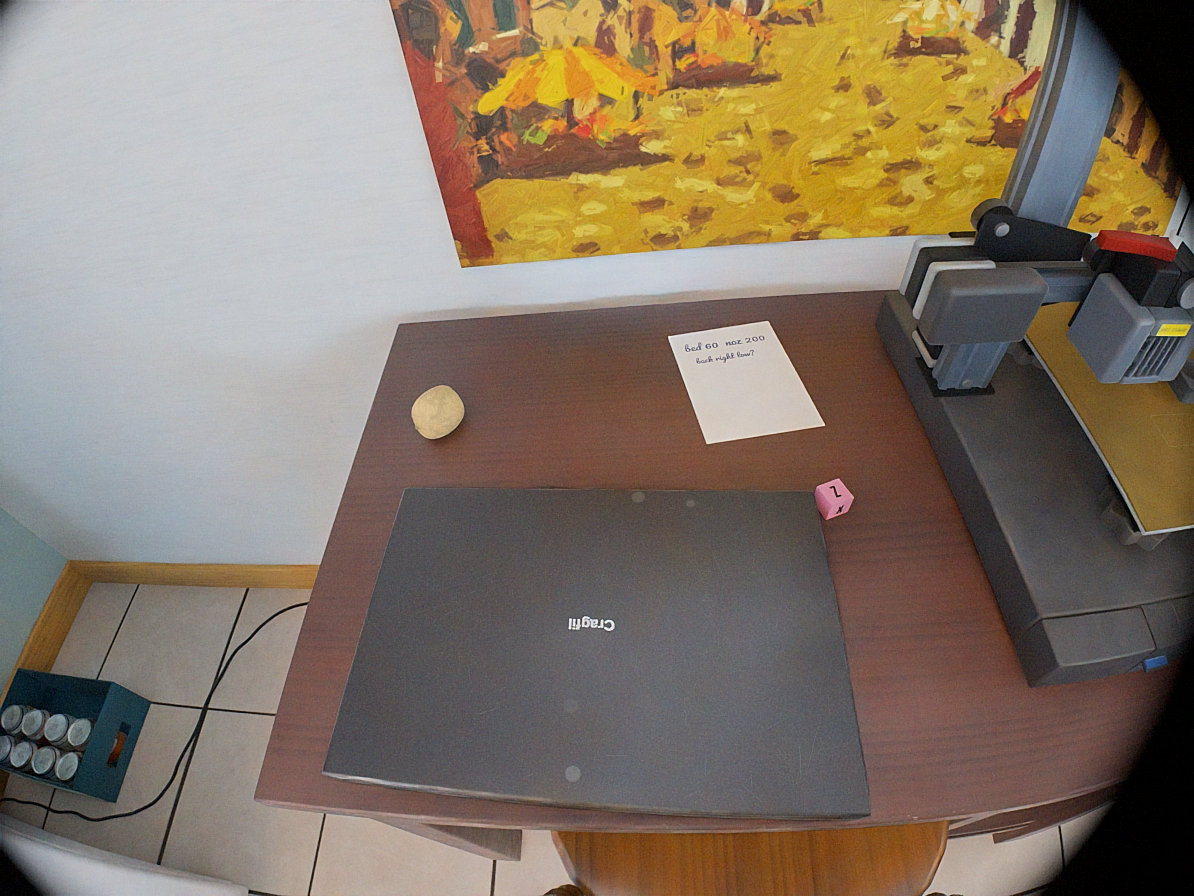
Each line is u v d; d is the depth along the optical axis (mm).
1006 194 345
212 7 467
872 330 582
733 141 524
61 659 1266
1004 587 370
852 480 472
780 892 514
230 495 1065
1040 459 401
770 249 629
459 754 356
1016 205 335
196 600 1335
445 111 518
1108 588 331
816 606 386
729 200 568
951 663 367
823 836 542
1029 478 393
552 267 662
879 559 424
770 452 501
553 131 528
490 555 446
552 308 706
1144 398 359
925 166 524
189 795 1042
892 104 484
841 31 444
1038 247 344
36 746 1020
